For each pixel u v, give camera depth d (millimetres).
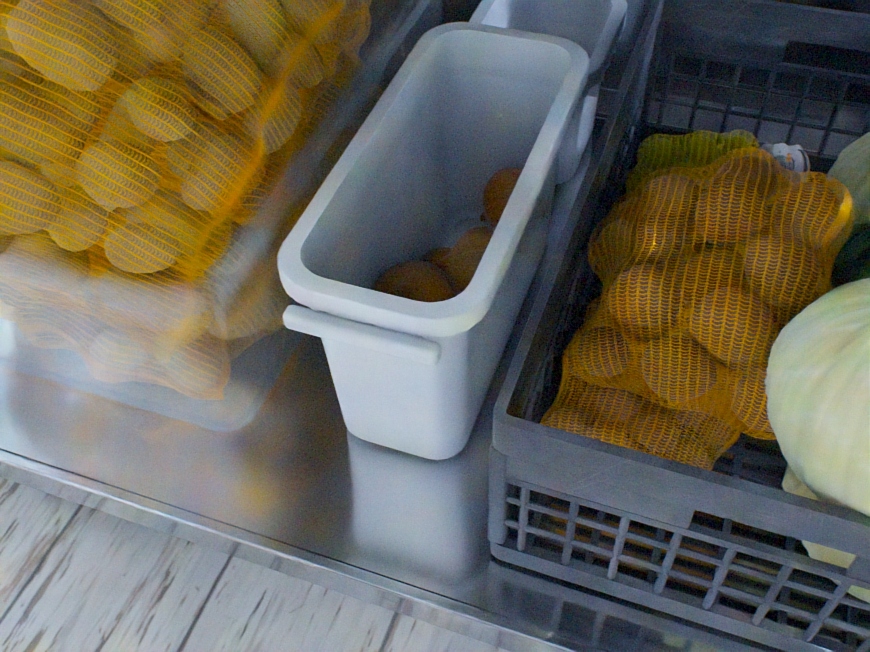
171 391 858
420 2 1168
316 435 818
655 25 921
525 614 701
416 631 889
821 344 542
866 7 979
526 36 832
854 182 854
